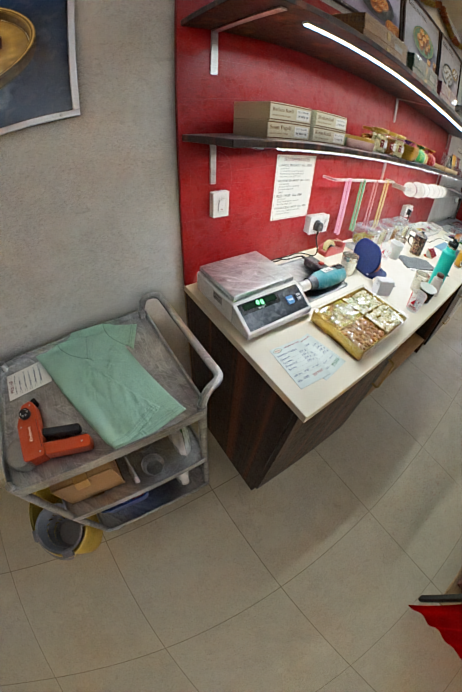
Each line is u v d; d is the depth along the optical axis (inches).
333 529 41.20
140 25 14.78
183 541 40.57
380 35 15.65
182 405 26.16
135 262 32.60
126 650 23.42
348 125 33.95
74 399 25.38
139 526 42.15
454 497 40.99
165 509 45.05
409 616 24.10
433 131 46.11
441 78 34.79
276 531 41.92
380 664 17.84
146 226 30.37
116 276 32.31
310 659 21.97
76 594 30.29
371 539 38.48
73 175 22.25
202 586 34.30
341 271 37.70
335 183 41.06
